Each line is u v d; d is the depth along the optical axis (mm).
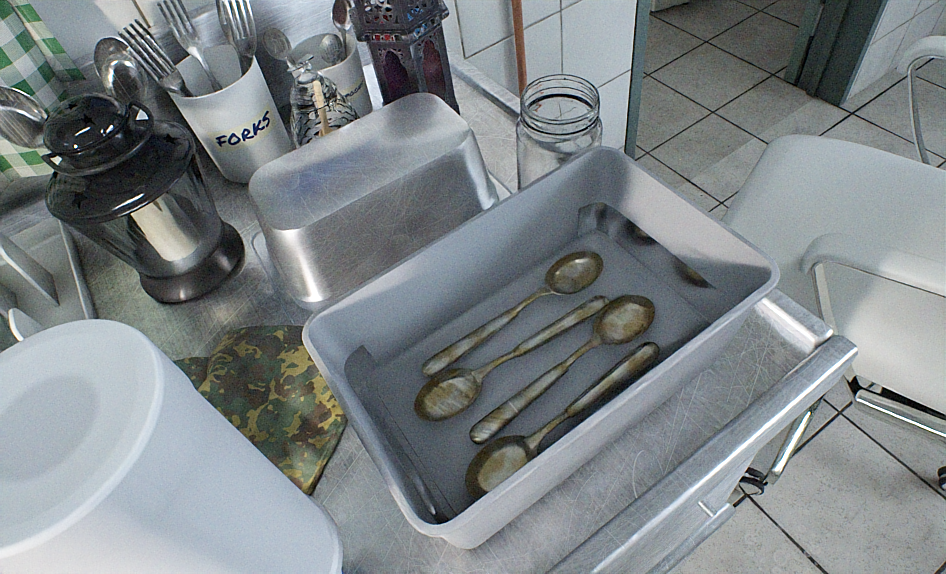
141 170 508
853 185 1070
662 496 419
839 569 1138
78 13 632
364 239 553
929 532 1155
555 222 531
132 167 509
